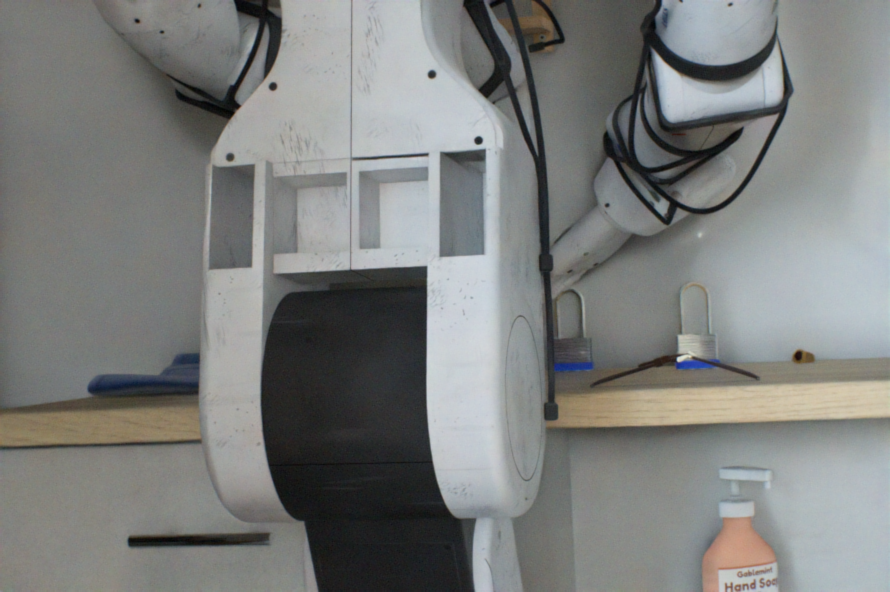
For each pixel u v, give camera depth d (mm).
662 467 2246
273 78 1428
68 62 2430
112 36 2416
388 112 1405
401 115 1402
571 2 2286
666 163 1869
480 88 1962
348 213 1404
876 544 2193
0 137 2452
